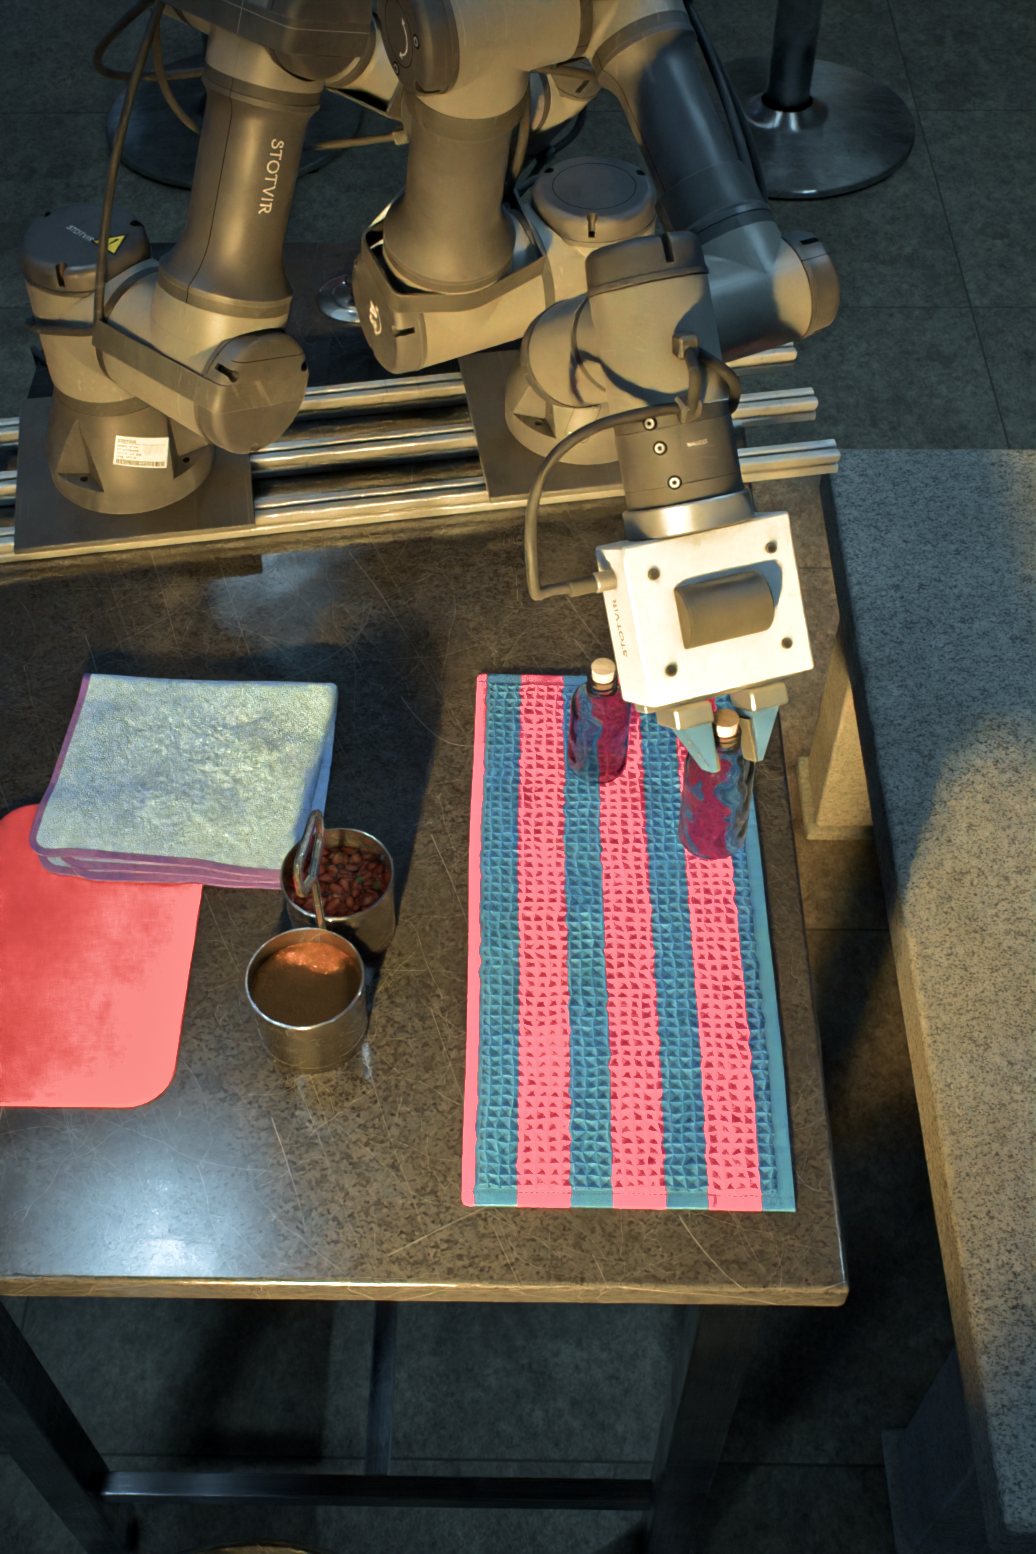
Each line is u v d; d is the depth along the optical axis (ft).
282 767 3.757
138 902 3.550
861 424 8.232
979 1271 4.001
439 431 4.426
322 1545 5.007
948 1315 5.421
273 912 3.543
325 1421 5.236
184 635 4.058
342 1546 5.005
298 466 4.401
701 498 2.873
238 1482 4.609
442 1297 3.065
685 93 3.216
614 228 3.840
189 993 3.420
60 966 3.452
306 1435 5.210
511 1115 3.227
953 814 4.867
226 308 3.569
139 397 3.821
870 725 5.111
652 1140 3.189
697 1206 3.104
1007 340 8.637
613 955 3.453
